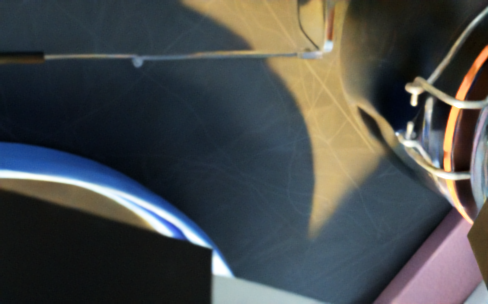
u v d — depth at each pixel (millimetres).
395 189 407
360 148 386
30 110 312
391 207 411
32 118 313
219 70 337
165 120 337
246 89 346
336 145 379
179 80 332
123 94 324
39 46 303
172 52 305
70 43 307
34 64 305
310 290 411
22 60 283
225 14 328
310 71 356
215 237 372
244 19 332
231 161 358
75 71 313
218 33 330
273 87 351
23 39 300
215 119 346
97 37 311
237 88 344
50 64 308
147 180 345
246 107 350
